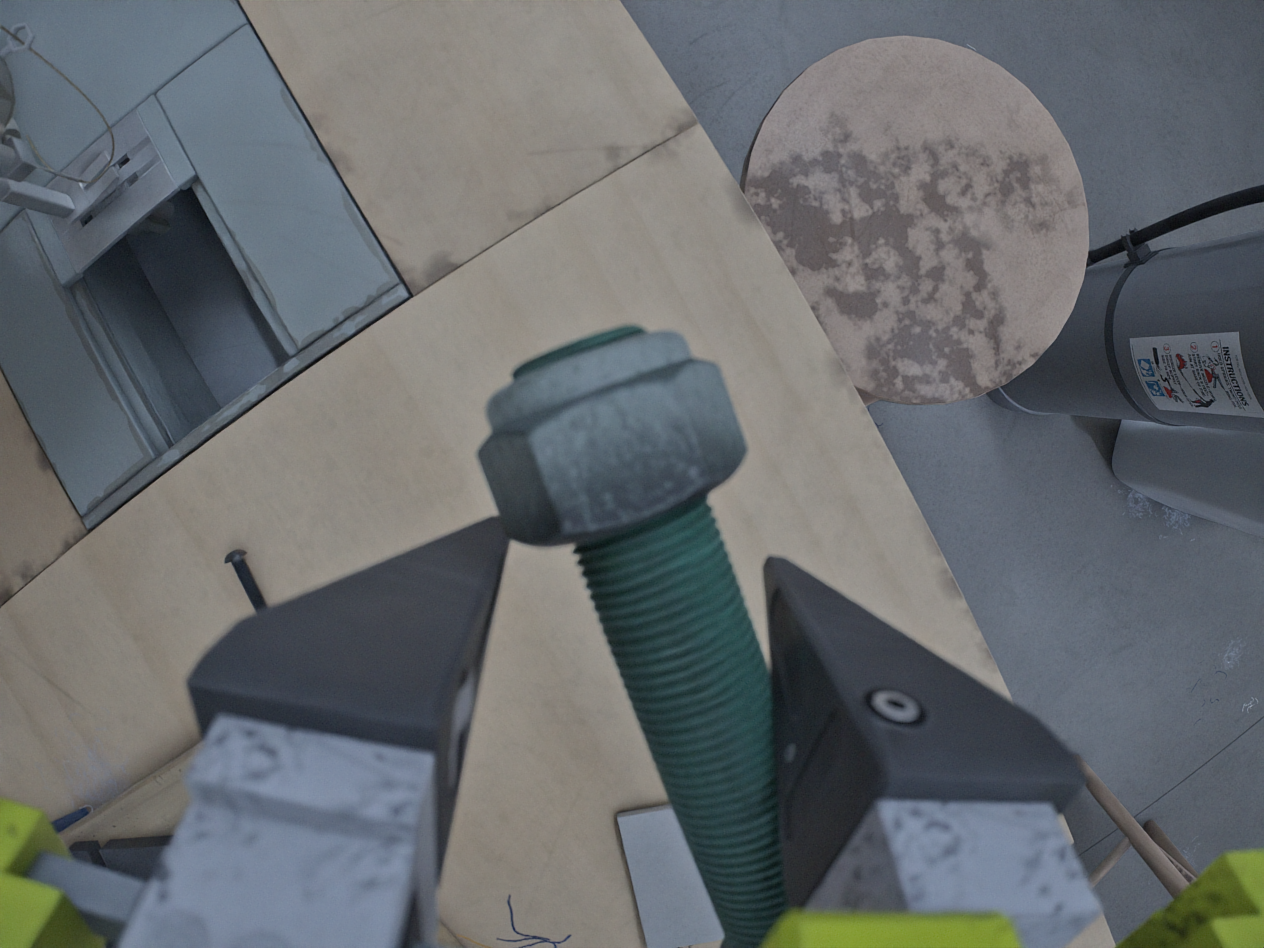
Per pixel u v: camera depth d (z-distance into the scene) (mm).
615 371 93
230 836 57
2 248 250
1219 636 1100
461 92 250
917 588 279
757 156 503
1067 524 1063
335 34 245
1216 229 1001
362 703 65
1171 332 596
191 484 267
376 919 54
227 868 54
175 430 289
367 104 249
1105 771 1128
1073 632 1088
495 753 285
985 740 74
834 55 493
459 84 249
